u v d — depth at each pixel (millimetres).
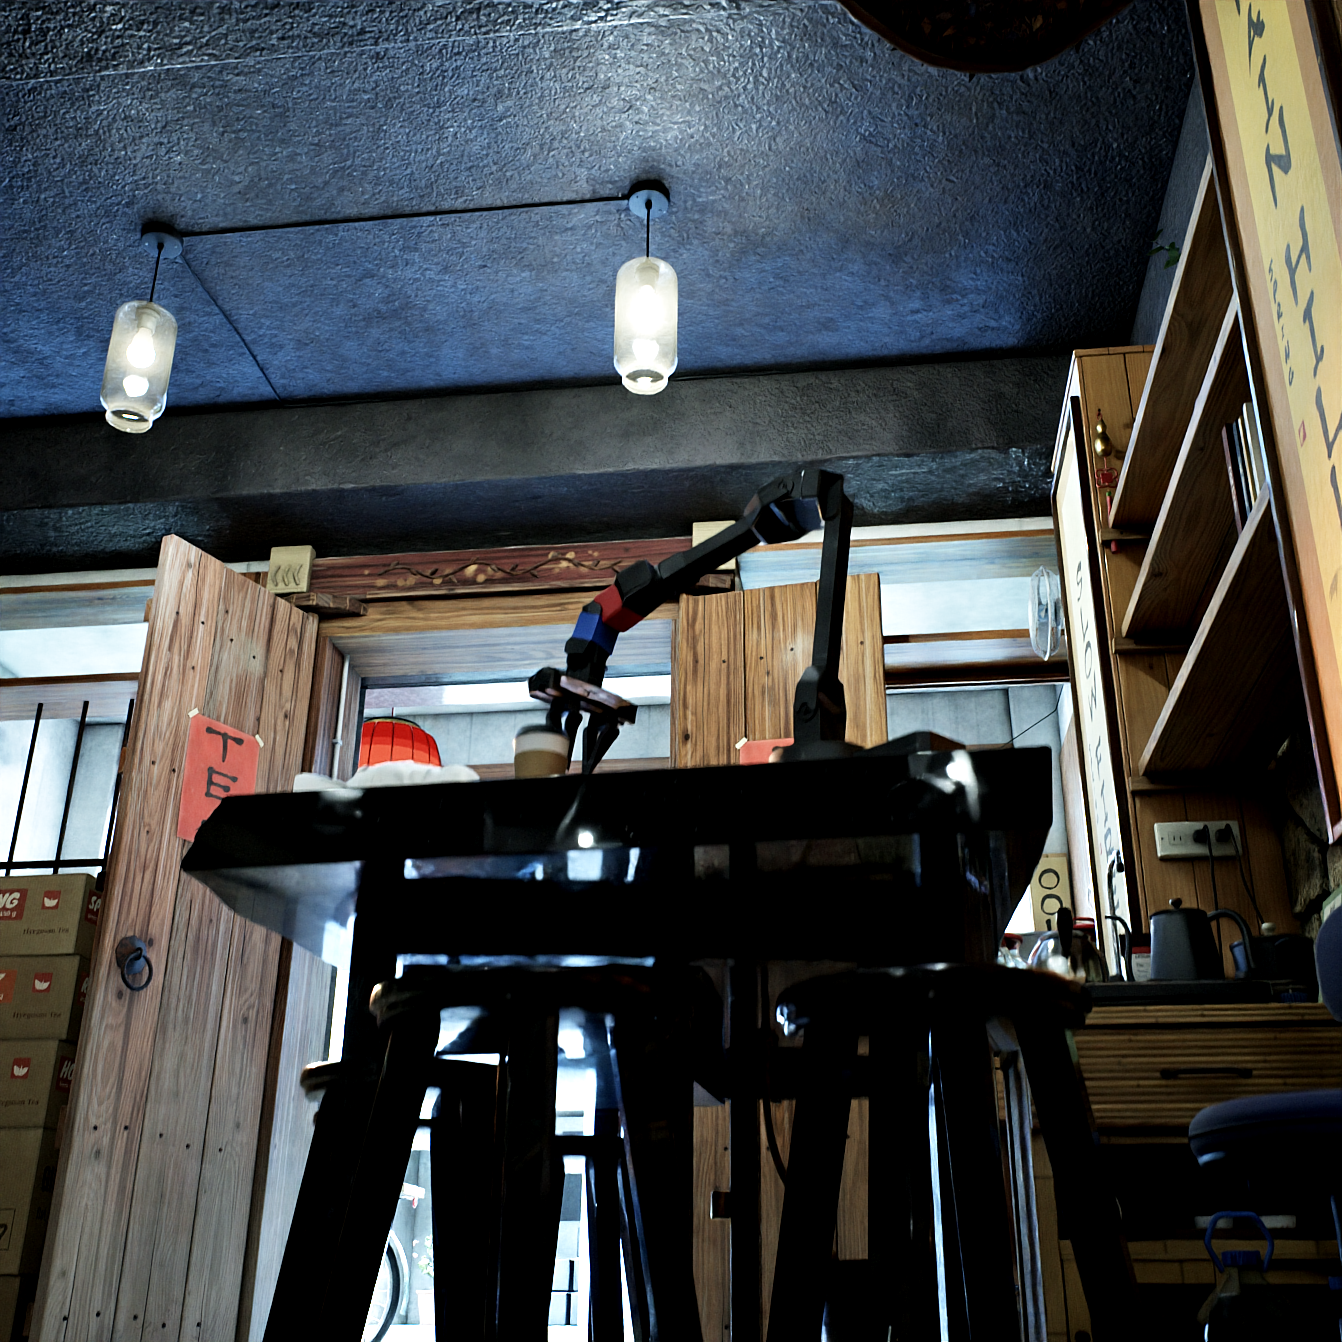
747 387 4200
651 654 4564
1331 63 1569
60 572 4725
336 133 3372
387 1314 6250
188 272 3821
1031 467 4116
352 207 3595
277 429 4346
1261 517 2074
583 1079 2286
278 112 3314
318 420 4341
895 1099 1254
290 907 1698
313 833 1553
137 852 3675
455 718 6698
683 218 3626
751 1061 2596
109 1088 3472
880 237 3687
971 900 1658
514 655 4575
